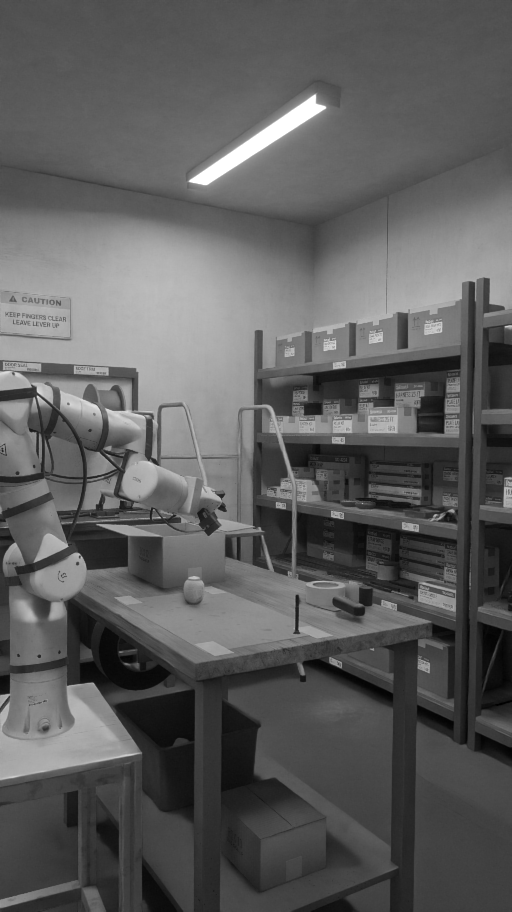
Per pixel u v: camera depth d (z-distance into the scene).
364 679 3.657
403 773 1.840
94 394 3.768
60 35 2.544
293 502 3.935
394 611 1.952
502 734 2.910
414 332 3.430
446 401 3.436
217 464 4.524
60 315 3.973
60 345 3.987
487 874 2.189
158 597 2.087
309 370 4.046
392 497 4.057
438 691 3.280
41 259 3.917
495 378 3.552
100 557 4.148
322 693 3.708
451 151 3.549
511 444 3.441
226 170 3.706
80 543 4.084
